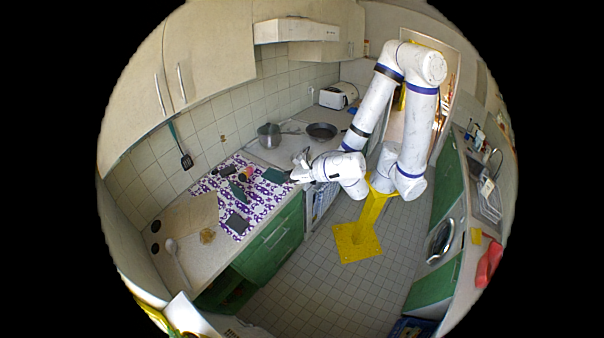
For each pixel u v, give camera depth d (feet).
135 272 1.052
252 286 4.034
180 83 1.453
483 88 3.323
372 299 4.037
